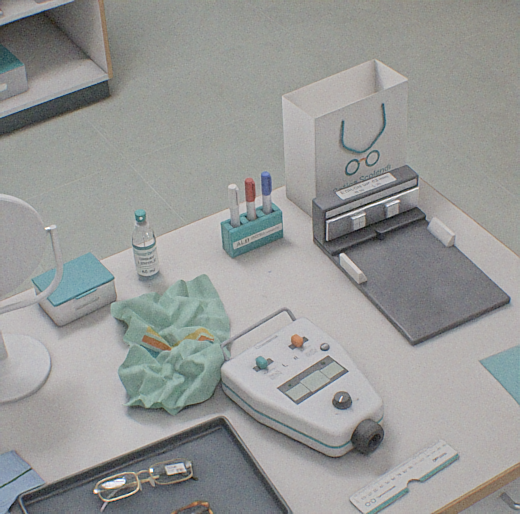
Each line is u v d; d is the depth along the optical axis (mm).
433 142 3358
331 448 1491
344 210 1804
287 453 1523
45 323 1743
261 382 1548
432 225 1838
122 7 4121
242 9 4055
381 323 1705
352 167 1879
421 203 1922
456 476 1474
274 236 1859
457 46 3786
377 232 1830
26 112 3514
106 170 3333
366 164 1895
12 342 1693
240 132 3447
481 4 4014
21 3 3324
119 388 1631
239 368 1571
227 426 1540
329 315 1724
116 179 3296
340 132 1820
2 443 1559
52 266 3013
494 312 1709
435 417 1556
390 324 1702
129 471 1503
